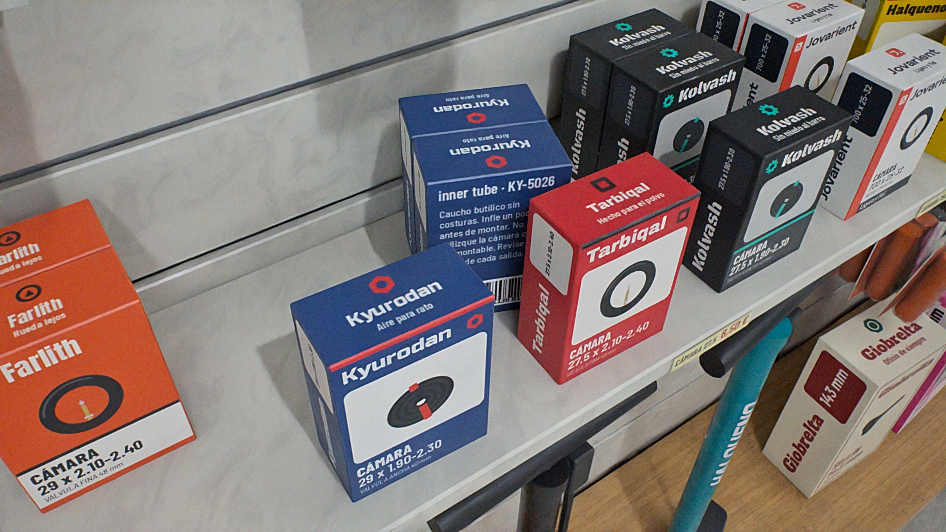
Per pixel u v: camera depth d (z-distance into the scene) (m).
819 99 0.492
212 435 0.436
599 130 0.563
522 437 0.439
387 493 0.412
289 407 0.451
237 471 0.419
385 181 0.559
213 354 0.479
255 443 0.433
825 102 0.490
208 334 0.491
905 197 0.606
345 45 0.472
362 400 0.354
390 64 0.503
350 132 0.514
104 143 0.429
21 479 0.375
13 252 0.376
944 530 1.440
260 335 0.491
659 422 1.208
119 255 0.466
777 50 0.573
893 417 1.176
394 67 0.504
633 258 0.422
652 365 0.478
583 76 0.554
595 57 0.535
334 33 0.462
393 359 0.348
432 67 0.522
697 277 0.536
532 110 0.476
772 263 0.545
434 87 0.534
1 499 0.404
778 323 0.728
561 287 0.418
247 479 0.416
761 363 0.785
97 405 0.376
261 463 0.423
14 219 0.414
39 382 0.348
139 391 0.387
